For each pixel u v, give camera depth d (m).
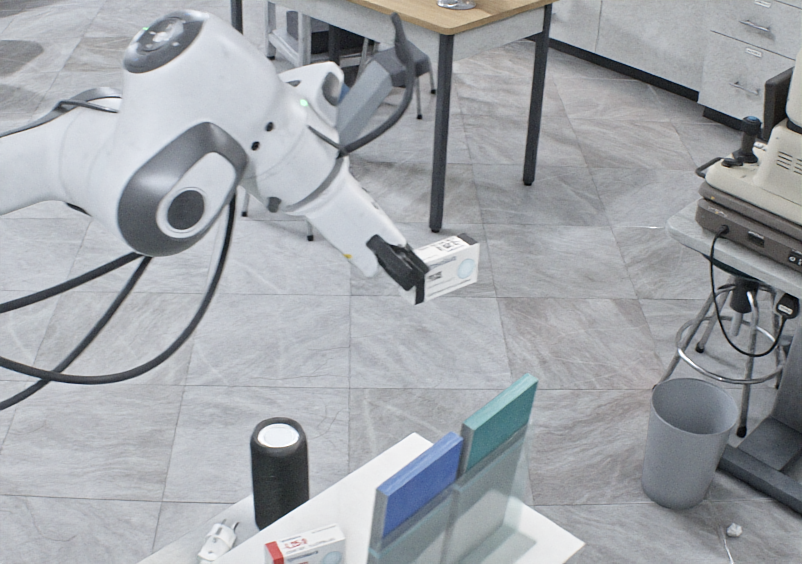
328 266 3.481
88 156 0.797
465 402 2.927
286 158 0.830
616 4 4.753
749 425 2.866
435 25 3.259
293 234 3.643
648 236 3.706
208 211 0.790
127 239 0.780
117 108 0.826
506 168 4.099
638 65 4.799
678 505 2.580
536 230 3.714
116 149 0.770
